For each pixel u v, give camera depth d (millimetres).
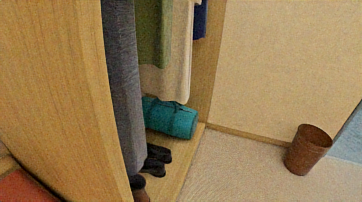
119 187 179
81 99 120
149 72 667
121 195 187
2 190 348
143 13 373
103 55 116
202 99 1205
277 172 953
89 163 173
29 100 168
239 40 951
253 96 1077
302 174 902
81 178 215
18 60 138
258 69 986
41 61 121
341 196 777
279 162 1026
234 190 853
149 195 755
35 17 100
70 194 317
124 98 281
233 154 1095
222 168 990
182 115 1046
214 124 1290
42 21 99
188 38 574
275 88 996
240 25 909
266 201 783
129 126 312
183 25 549
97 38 106
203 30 814
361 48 703
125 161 362
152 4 364
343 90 823
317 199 766
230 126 1251
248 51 960
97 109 123
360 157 1040
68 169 222
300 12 750
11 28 118
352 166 965
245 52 970
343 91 825
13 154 441
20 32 116
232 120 1221
